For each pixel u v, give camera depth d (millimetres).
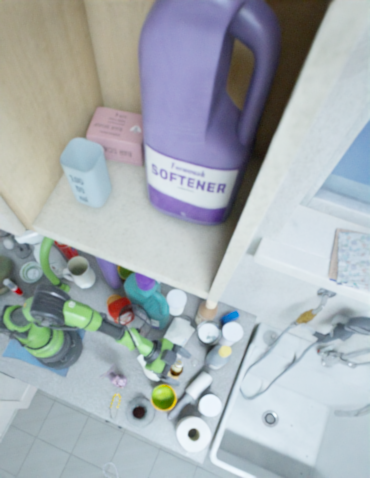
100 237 368
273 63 206
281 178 164
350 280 521
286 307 782
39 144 333
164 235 368
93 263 960
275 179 166
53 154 361
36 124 317
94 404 849
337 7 96
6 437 1698
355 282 519
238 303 883
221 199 317
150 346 577
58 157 372
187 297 926
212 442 924
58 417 1722
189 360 876
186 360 876
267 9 185
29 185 343
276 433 1146
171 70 210
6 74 262
